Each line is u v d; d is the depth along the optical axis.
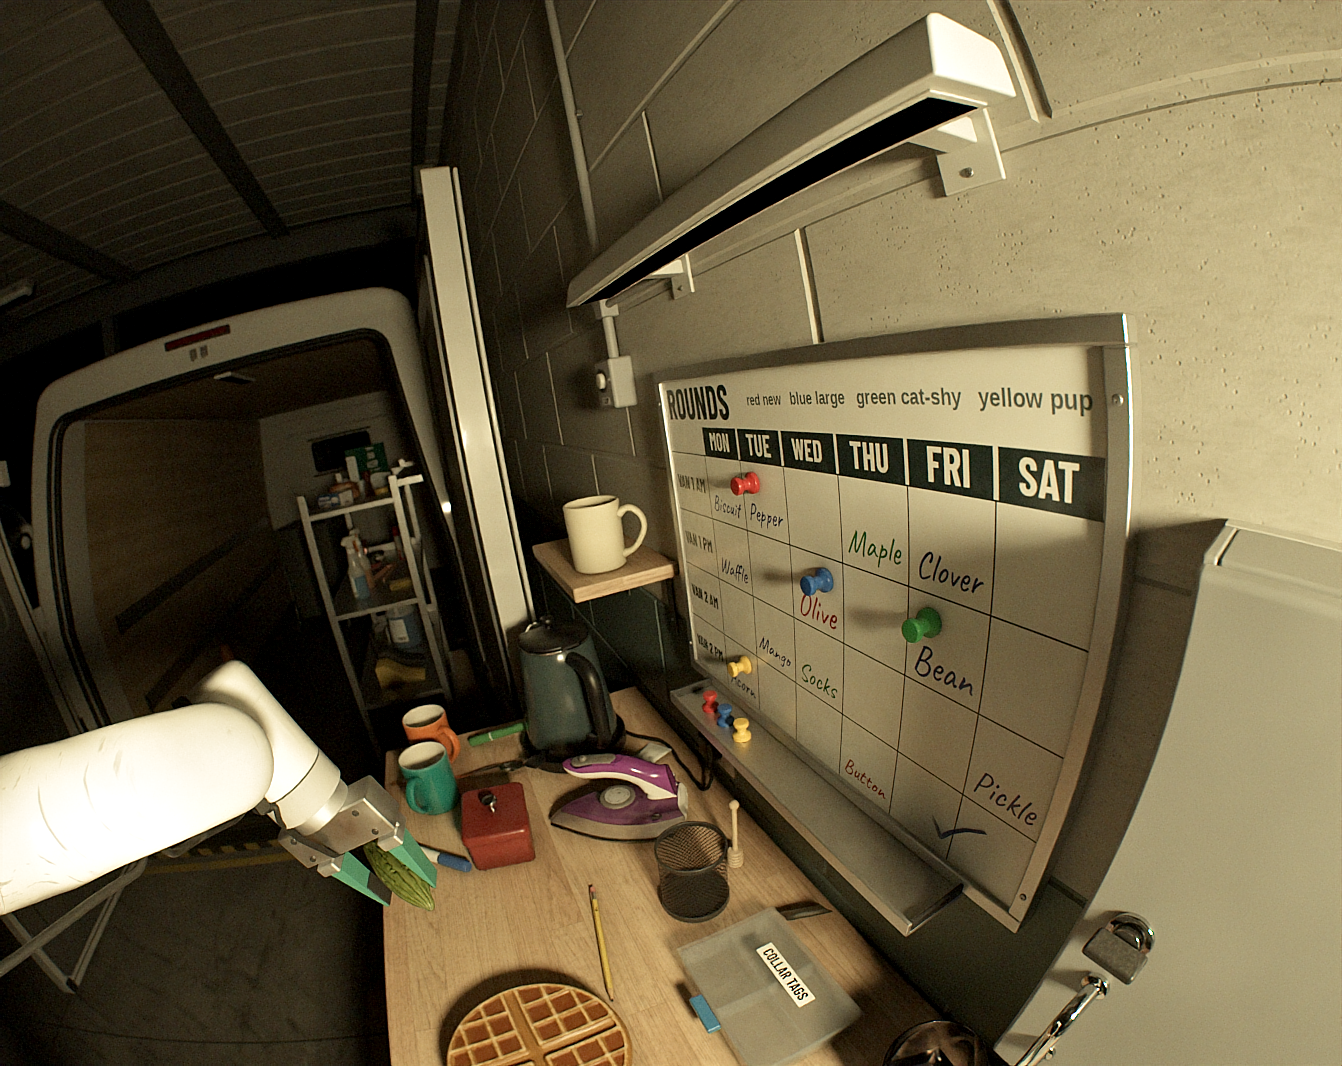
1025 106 0.179
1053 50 0.147
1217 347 0.131
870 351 0.334
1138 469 0.181
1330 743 0.056
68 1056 0.612
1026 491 0.246
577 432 1.141
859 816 0.424
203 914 1.389
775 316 0.451
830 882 0.527
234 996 1.066
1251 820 0.083
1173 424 0.163
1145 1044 0.090
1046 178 0.188
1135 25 0.098
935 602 0.328
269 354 1.868
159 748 0.233
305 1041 0.957
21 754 0.180
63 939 0.947
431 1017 0.431
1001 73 0.143
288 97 1.650
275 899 1.513
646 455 0.813
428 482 1.987
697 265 0.553
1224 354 0.128
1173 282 0.143
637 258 0.422
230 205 2.413
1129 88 0.121
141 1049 0.765
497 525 1.060
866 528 0.385
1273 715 0.083
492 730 1.025
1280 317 0.095
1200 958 0.084
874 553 0.381
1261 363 0.111
